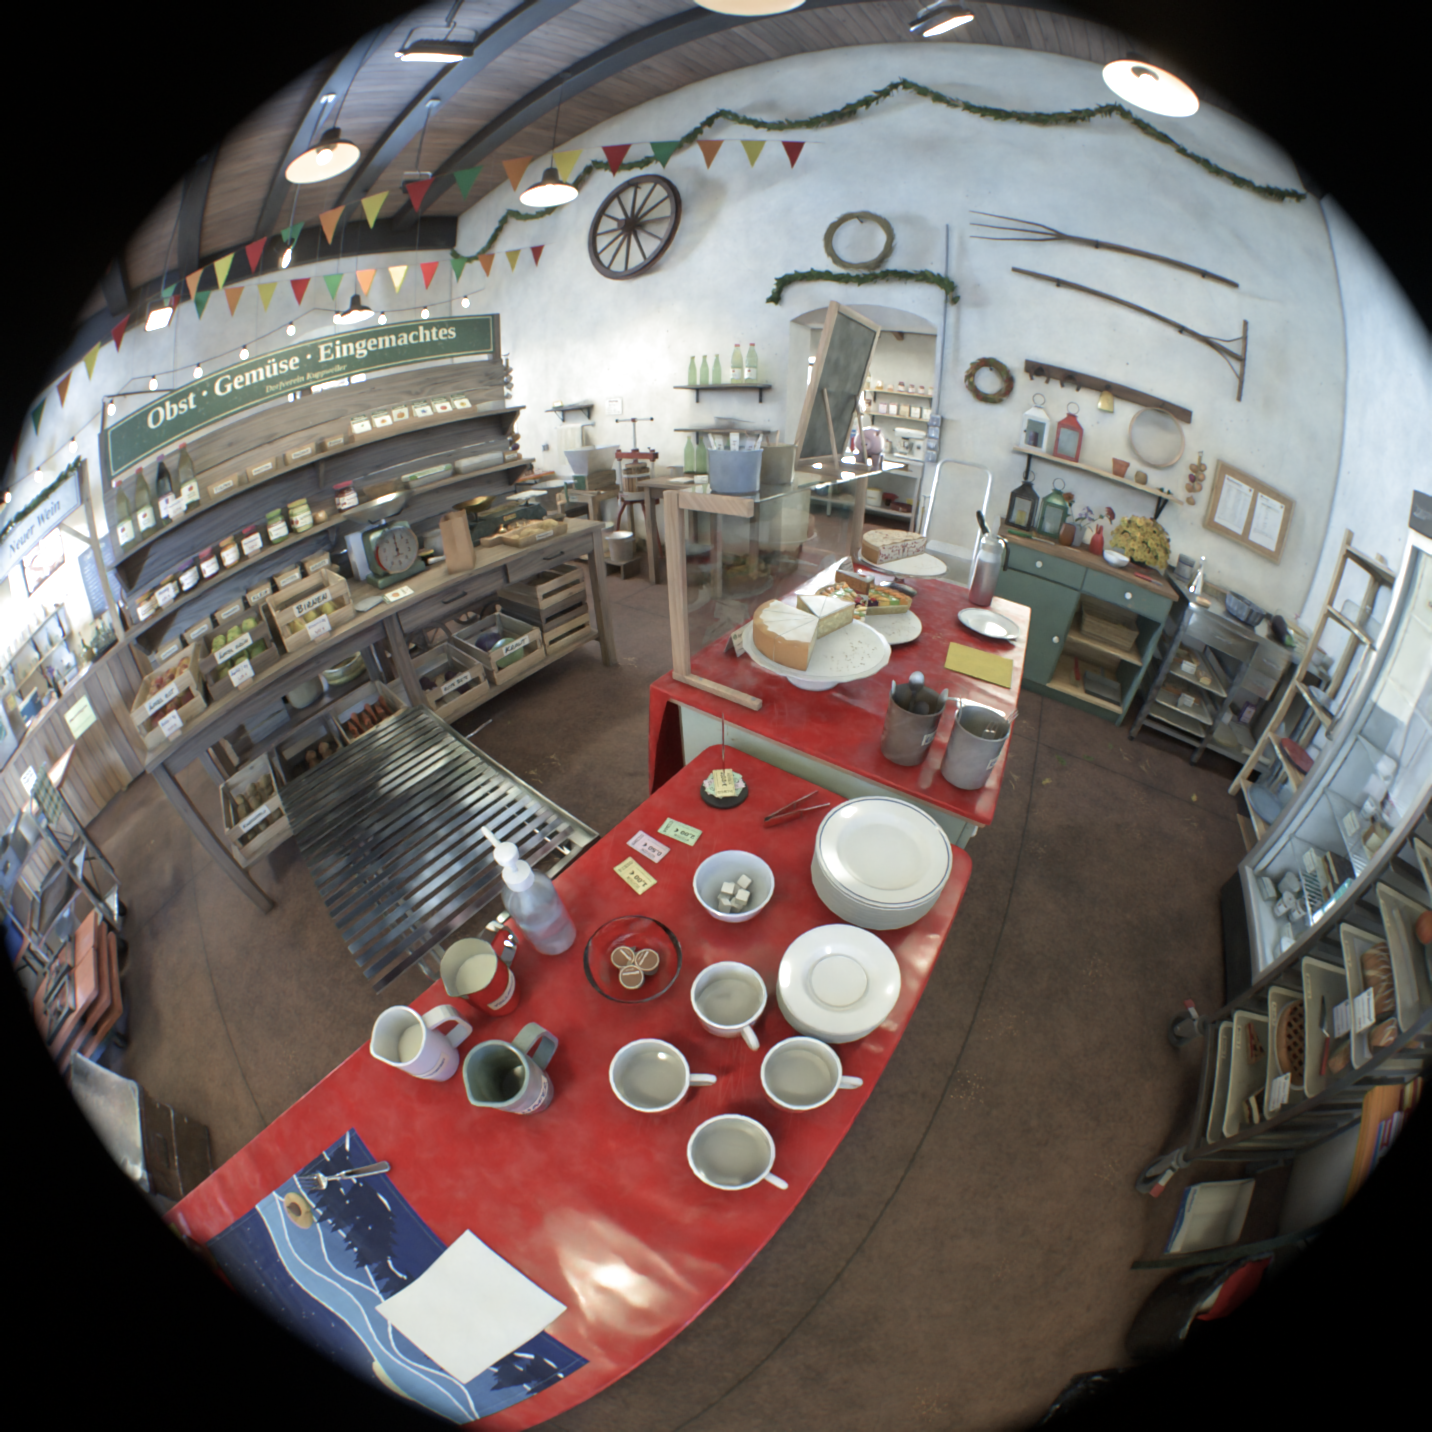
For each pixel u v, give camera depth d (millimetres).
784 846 706
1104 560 1984
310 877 1284
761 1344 340
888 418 5008
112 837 950
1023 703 2359
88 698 885
